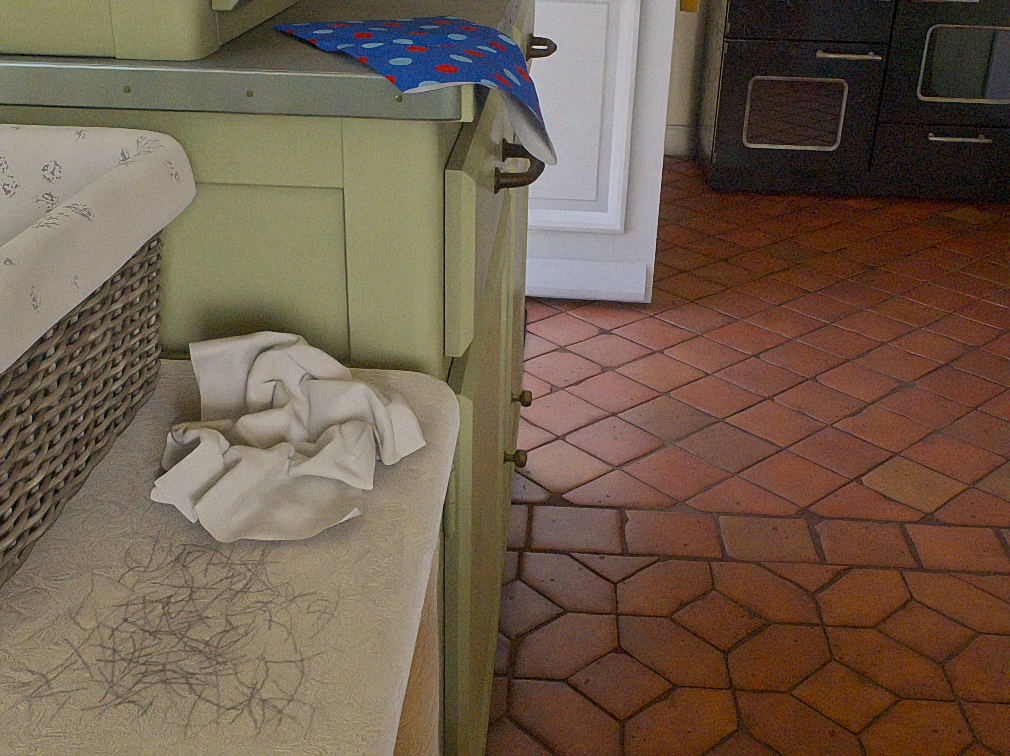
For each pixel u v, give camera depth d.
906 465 2.306
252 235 0.747
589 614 1.837
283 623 0.485
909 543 2.051
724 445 2.364
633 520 2.095
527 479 2.220
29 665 0.456
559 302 3.075
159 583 0.507
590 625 1.809
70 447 0.556
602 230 2.953
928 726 1.617
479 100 0.689
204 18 0.701
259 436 0.594
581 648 1.757
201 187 0.734
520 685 1.676
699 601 1.875
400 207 0.725
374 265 0.744
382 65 0.676
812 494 2.193
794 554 2.006
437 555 0.722
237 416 0.642
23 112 0.712
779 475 2.257
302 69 0.678
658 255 3.445
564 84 2.825
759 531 2.072
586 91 2.827
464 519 0.884
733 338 2.878
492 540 1.407
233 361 0.640
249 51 0.730
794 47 3.764
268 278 0.759
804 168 3.939
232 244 0.750
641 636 1.787
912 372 2.718
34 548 0.531
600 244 2.989
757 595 1.894
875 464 2.308
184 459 0.540
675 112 4.496
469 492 0.878
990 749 1.582
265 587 0.508
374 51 0.699
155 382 0.675
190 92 0.681
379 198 0.724
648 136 2.853
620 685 1.682
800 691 1.678
